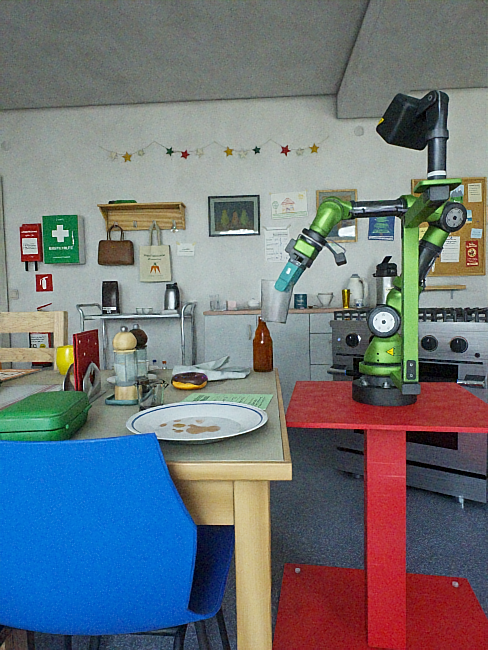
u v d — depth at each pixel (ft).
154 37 9.312
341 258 3.523
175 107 12.409
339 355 7.893
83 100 12.179
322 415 3.567
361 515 6.599
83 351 3.574
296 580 5.058
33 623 2.227
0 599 2.192
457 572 5.209
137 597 2.140
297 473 8.207
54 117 12.610
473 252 12.176
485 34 9.465
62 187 12.724
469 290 12.286
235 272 12.607
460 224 3.713
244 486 2.322
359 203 3.596
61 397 2.794
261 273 12.569
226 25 8.954
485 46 9.929
